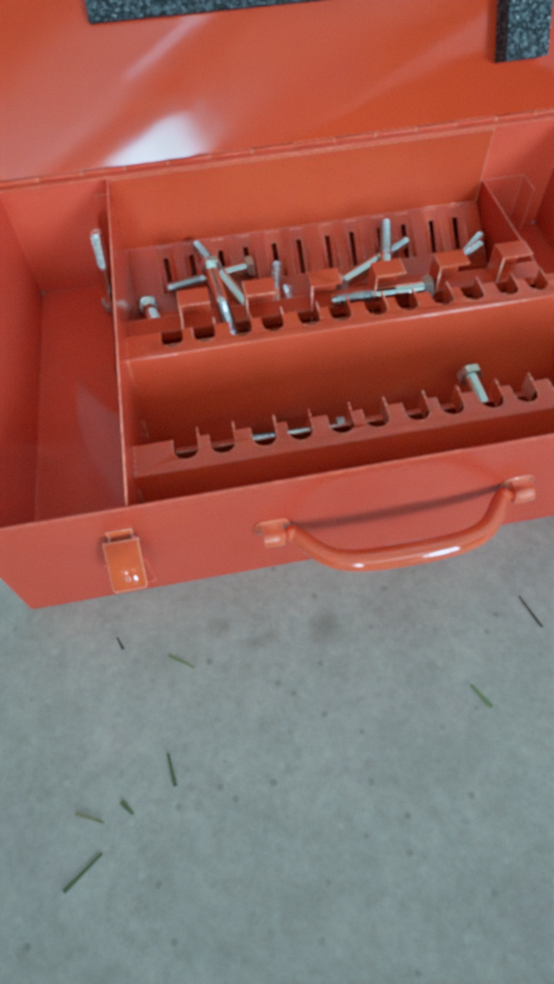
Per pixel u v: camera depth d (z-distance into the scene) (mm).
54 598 348
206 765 308
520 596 350
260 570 364
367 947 267
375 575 360
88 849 291
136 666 336
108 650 341
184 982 263
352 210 487
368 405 416
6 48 389
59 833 294
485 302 386
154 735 317
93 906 279
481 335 397
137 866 286
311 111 430
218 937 271
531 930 269
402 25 413
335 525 335
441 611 347
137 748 314
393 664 332
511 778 301
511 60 417
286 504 307
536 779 300
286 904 277
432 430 337
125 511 286
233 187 454
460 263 403
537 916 271
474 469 312
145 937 272
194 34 399
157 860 287
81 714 324
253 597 355
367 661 334
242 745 313
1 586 364
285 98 424
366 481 303
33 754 314
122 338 366
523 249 409
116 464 407
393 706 321
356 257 512
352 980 262
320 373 395
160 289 482
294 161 446
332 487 302
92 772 308
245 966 265
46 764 311
